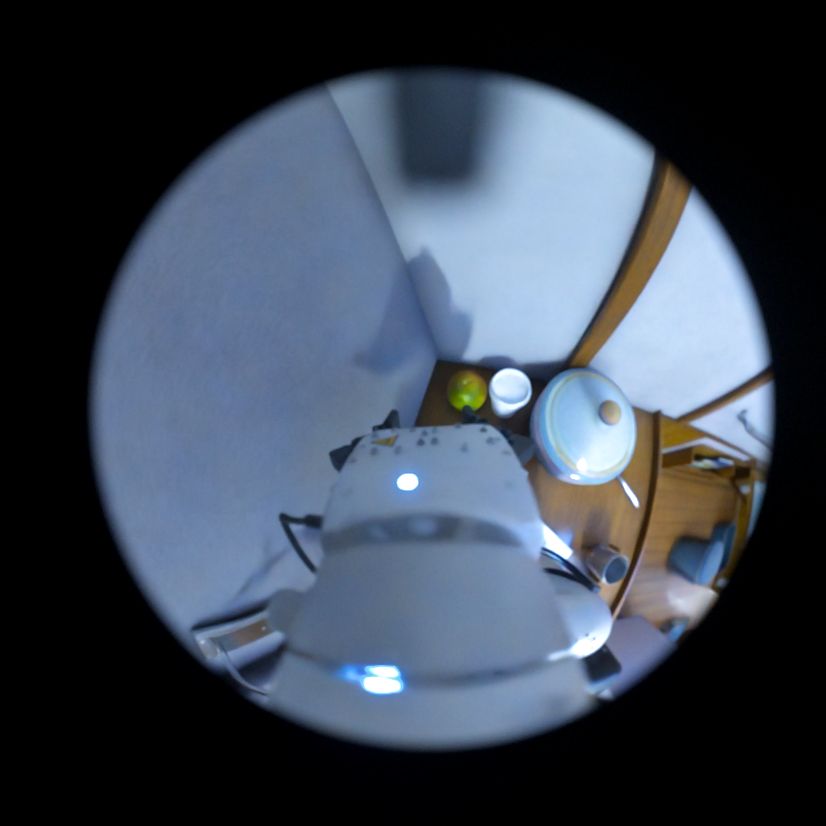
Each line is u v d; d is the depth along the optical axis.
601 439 0.270
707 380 0.165
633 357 0.273
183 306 0.054
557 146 0.057
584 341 0.297
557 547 0.352
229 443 0.113
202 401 0.086
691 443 0.375
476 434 0.122
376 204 0.176
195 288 0.058
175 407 0.065
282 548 0.169
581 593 0.139
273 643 0.108
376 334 0.279
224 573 0.087
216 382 0.096
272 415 0.153
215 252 0.059
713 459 0.310
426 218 0.201
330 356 0.209
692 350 0.157
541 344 0.378
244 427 0.126
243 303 0.099
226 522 0.104
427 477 0.079
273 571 0.150
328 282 0.171
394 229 0.227
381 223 0.202
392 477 0.081
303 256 0.131
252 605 0.105
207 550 0.078
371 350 0.279
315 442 0.214
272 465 0.159
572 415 0.302
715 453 0.292
